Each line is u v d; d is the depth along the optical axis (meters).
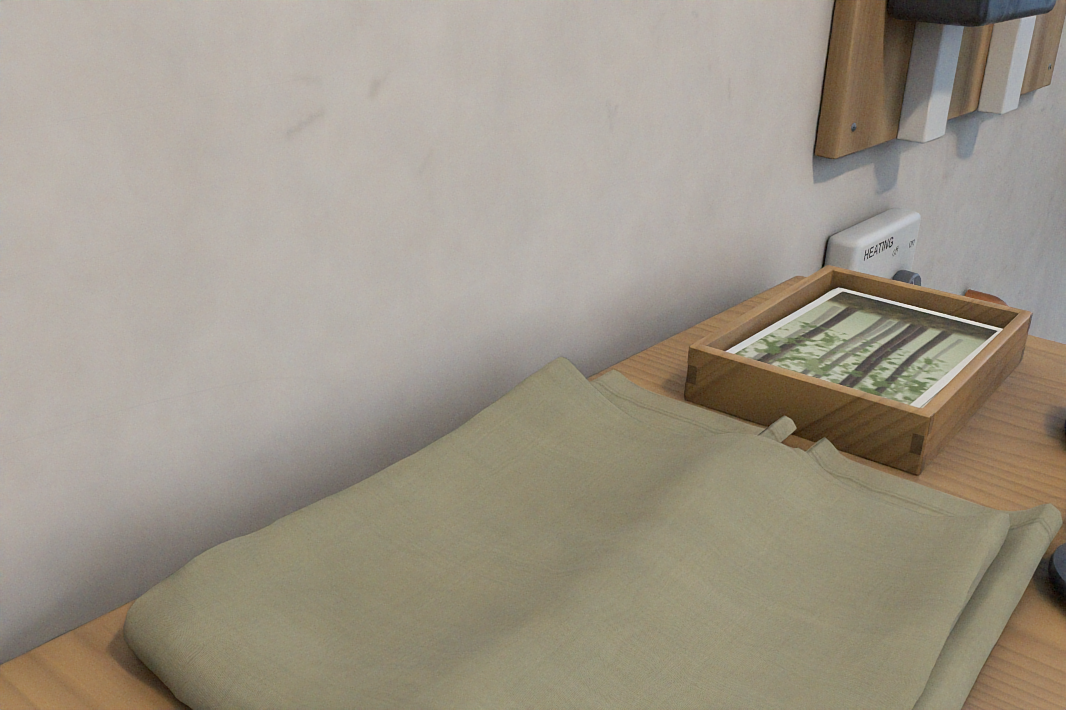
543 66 0.510
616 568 0.375
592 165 0.562
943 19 0.714
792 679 0.344
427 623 0.363
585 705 0.321
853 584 0.393
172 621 0.343
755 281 0.744
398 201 0.462
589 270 0.587
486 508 0.432
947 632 0.357
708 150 0.647
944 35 0.775
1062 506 0.466
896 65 0.780
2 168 0.330
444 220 0.488
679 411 0.528
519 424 0.484
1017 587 0.391
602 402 0.512
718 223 0.681
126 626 0.348
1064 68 1.171
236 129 0.390
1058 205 1.315
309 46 0.404
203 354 0.407
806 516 0.431
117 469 0.392
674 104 0.605
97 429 0.381
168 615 0.345
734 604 0.377
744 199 0.699
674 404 0.535
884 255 0.839
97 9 0.339
